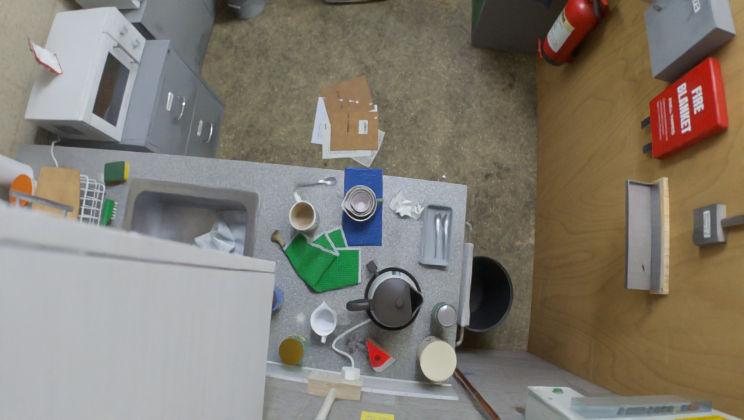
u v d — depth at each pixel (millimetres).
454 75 2283
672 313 938
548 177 2009
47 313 191
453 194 1262
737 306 703
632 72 1228
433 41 2317
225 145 2232
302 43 2323
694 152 901
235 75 2298
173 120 1699
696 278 858
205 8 2160
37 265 182
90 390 229
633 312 1132
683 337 877
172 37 1866
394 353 1191
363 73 2288
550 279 1858
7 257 160
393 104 2257
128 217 1257
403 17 2344
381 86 2275
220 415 476
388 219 1252
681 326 892
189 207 1435
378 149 2212
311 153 2219
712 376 746
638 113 1190
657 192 1035
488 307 1930
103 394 243
